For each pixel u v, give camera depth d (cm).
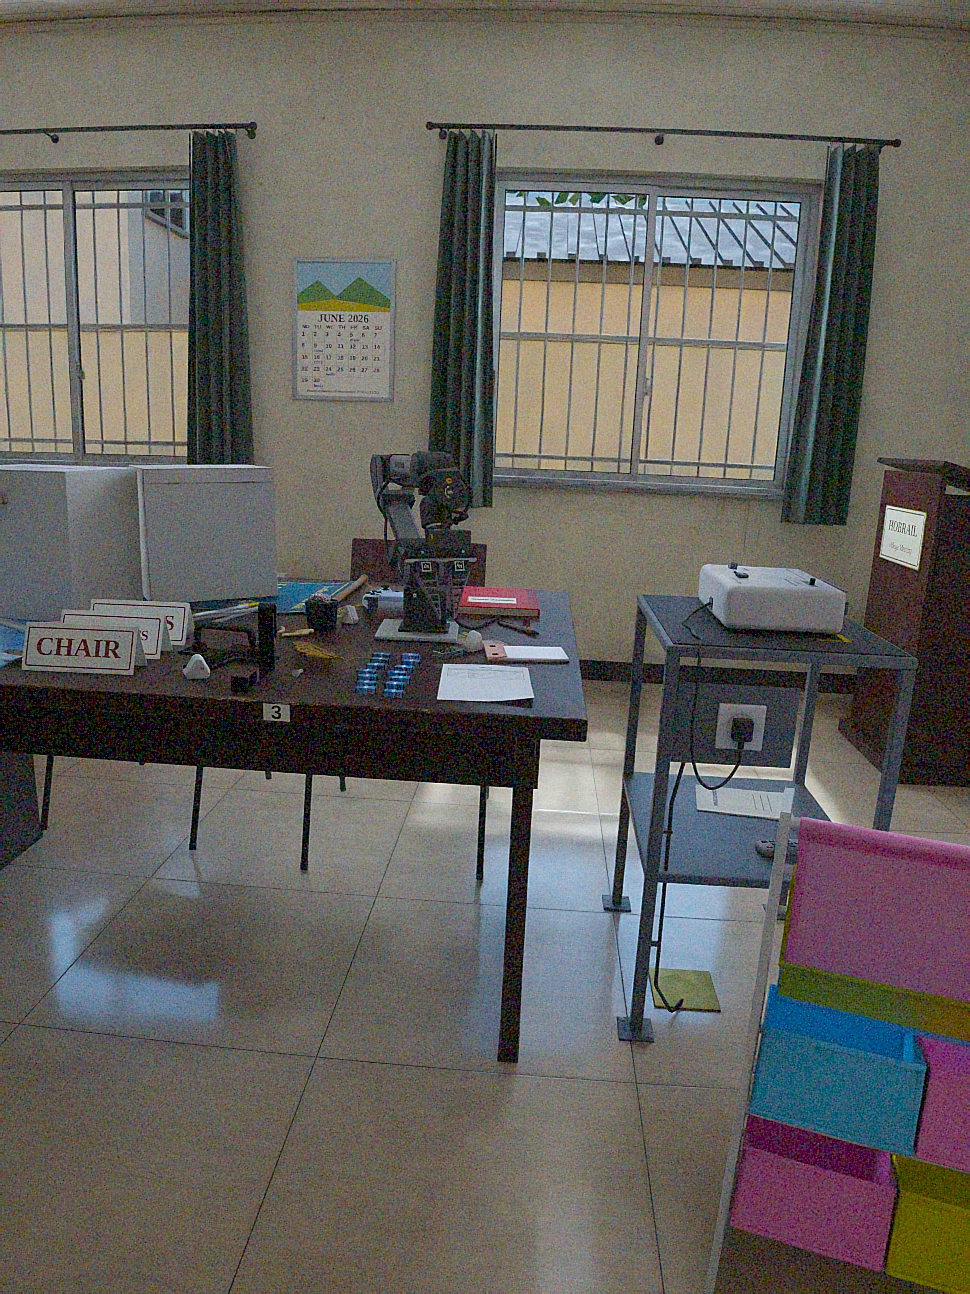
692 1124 145.3
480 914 210.5
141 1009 169.0
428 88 368.5
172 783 280.4
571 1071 157.6
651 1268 117.8
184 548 190.8
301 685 134.7
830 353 370.3
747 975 188.9
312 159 378.8
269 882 221.1
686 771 309.7
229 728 186.0
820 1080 103.6
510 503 409.0
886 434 389.1
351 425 405.6
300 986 179.3
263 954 189.9
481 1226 124.0
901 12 335.9
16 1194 124.1
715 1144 140.9
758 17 350.7
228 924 201.0
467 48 363.6
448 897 217.8
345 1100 148.1
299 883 221.4
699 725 152.5
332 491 413.6
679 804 191.6
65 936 192.1
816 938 108.1
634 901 219.2
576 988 182.7
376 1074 154.8
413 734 183.3
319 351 397.8
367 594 188.9
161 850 235.1
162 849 235.7
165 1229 120.4
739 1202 110.5
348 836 249.0
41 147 384.9
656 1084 154.8
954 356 378.9
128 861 228.0
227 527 194.4
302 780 287.9
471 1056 160.7
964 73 351.0
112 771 287.7
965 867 96.2
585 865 237.4
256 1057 157.5
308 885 220.6
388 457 178.6
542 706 129.0
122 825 248.7
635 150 368.8
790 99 359.1
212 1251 117.5
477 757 183.5
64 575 166.3
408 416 402.8
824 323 364.6
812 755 330.6
